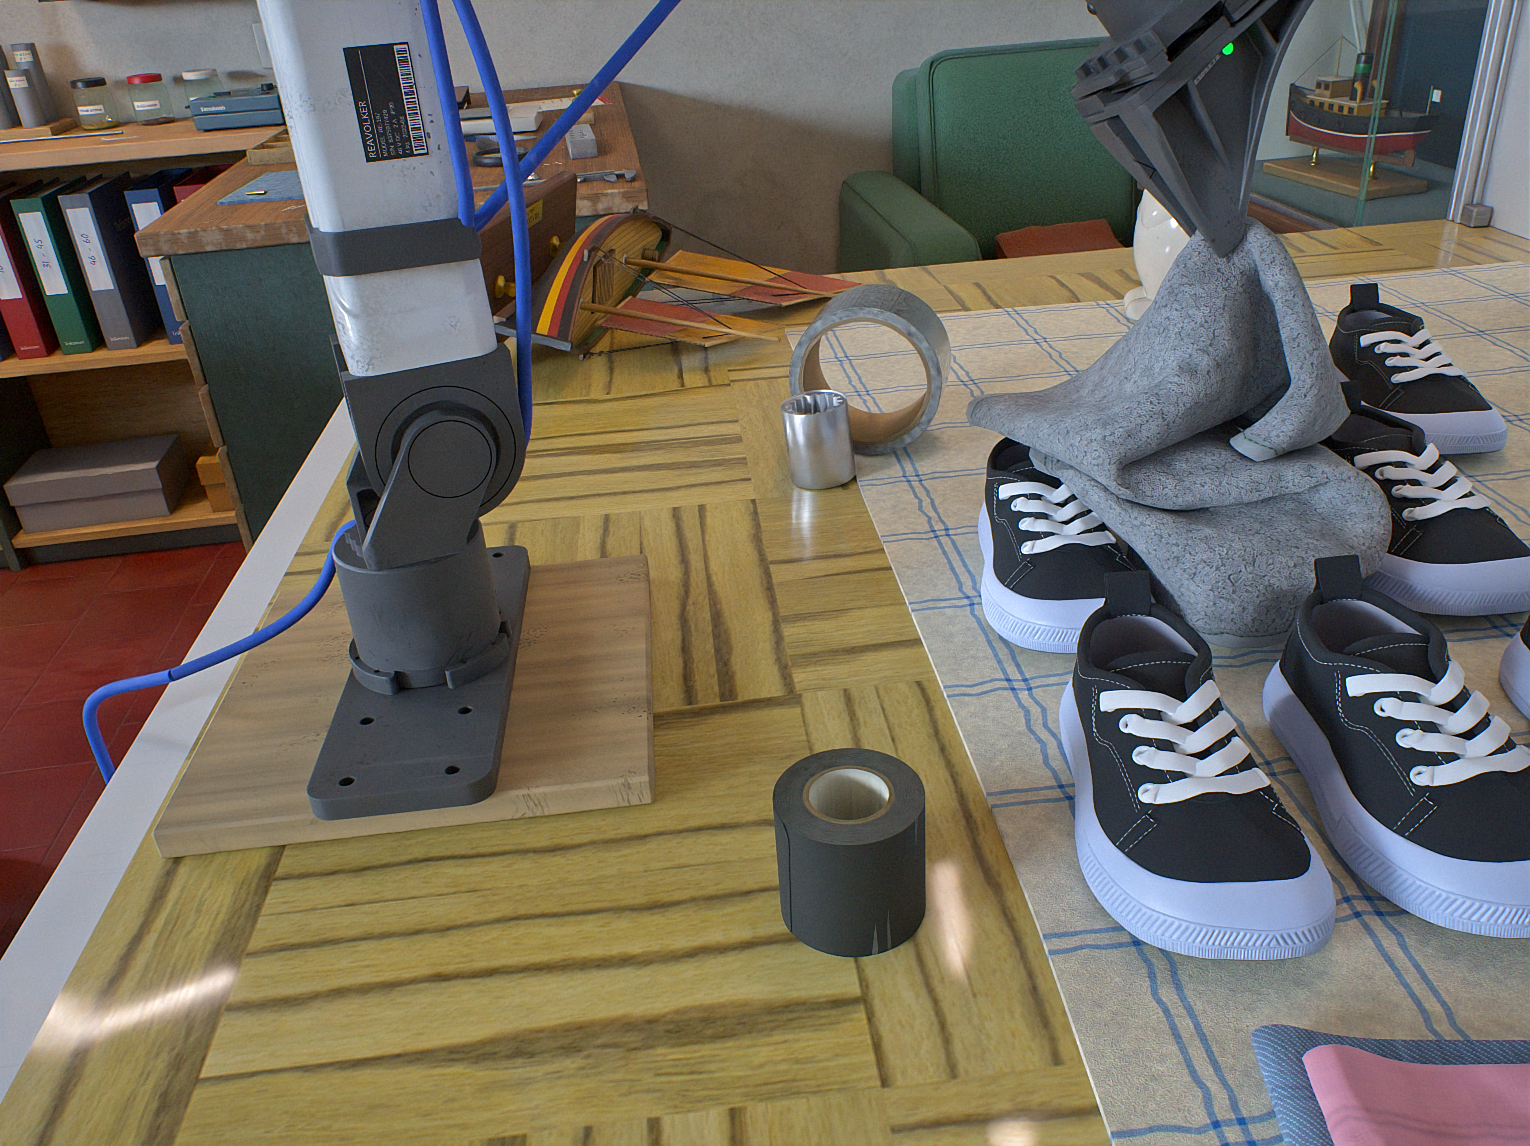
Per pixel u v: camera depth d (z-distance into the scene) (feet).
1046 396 2.026
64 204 7.446
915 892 1.314
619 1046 1.230
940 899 1.382
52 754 6.357
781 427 2.684
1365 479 1.764
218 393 5.113
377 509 1.539
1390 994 1.213
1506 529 1.825
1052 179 8.138
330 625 1.935
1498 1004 1.194
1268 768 1.533
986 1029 1.219
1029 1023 1.222
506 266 3.190
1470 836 1.255
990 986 1.267
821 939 1.314
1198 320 1.751
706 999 1.276
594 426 2.763
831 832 1.258
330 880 1.476
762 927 1.362
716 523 2.279
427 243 1.435
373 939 1.384
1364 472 1.918
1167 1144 1.084
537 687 1.738
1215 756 1.312
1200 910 1.221
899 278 3.693
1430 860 1.259
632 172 5.107
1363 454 1.919
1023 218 8.164
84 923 1.452
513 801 1.535
